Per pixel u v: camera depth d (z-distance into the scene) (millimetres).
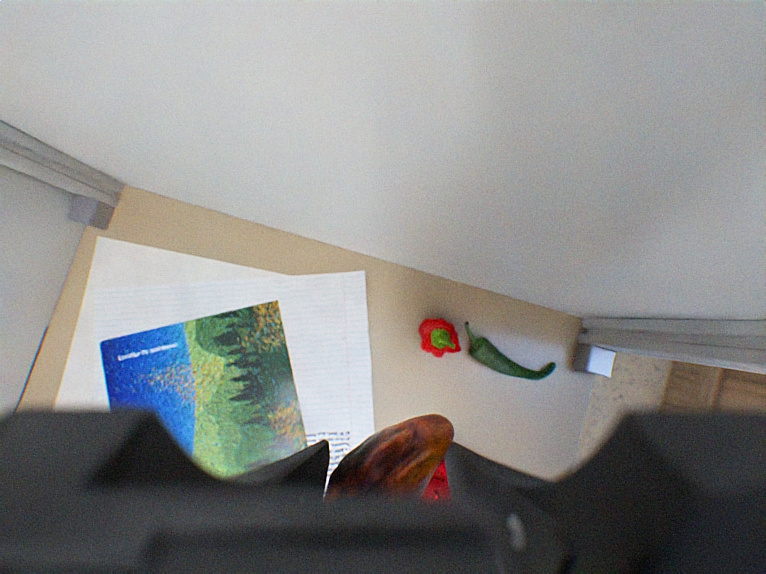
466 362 384
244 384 377
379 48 84
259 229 395
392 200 189
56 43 126
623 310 292
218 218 396
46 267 364
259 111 133
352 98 107
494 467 93
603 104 81
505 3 64
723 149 84
